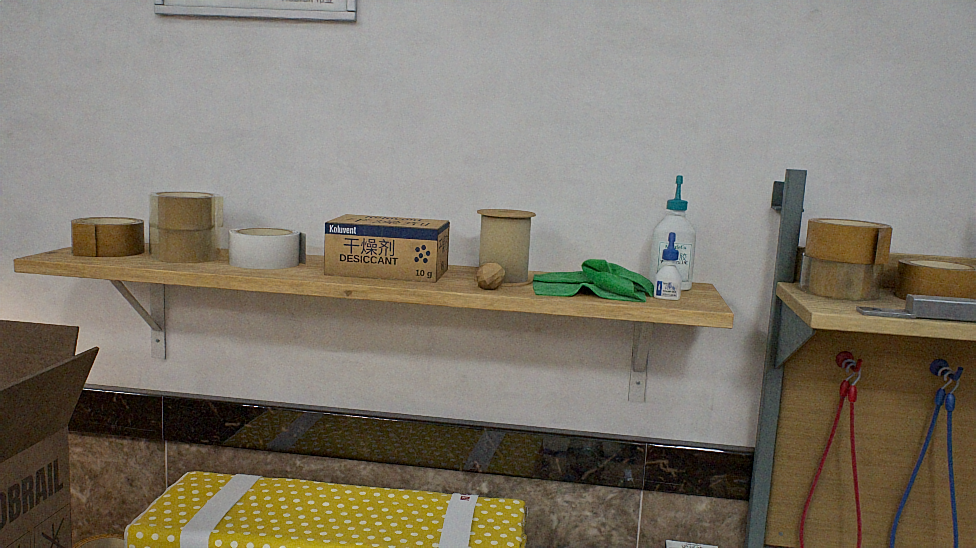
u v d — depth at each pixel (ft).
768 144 4.121
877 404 4.095
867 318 3.316
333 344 4.603
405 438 4.529
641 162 4.218
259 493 4.252
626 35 4.129
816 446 4.169
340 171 4.439
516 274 3.939
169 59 4.468
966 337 3.276
